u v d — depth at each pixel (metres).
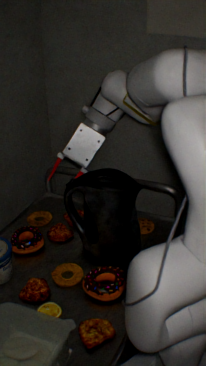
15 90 0.980
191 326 0.445
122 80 0.654
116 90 0.658
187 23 0.834
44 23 1.011
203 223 0.366
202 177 0.330
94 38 0.974
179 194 0.918
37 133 1.144
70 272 0.779
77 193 1.309
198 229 0.376
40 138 1.168
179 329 0.438
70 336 0.608
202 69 0.413
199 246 0.385
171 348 0.516
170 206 1.159
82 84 1.073
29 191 1.164
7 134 0.991
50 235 0.888
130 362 0.673
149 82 0.449
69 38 1.007
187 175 0.344
